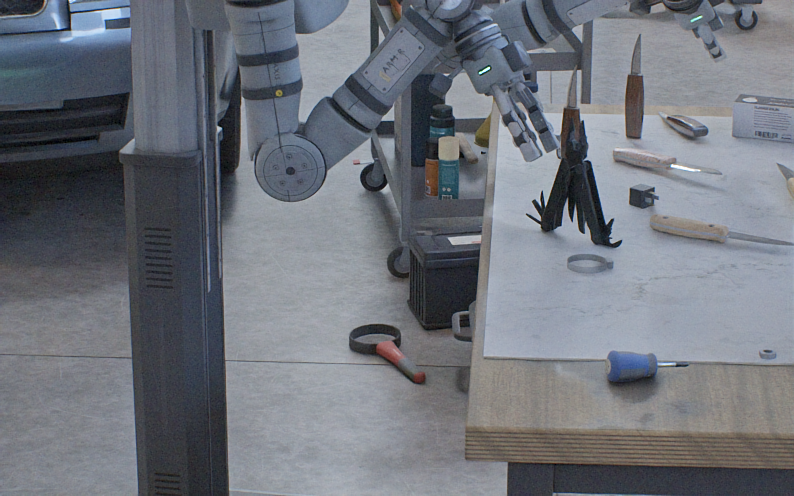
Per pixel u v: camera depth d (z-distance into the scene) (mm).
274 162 2786
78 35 4964
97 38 4980
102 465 4175
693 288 2667
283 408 4441
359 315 4948
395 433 4322
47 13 4939
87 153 5136
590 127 3351
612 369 2379
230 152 5736
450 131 5318
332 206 5710
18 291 5094
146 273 3072
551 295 2643
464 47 2734
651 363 2389
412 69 2765
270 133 2781
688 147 3249
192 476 3172
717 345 2486
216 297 3171
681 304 2614
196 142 3032
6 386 4546
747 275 2712
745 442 2262
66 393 4512
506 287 2670
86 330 4856
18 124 5046
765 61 7199
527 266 2743
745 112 3284
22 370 4631
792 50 7347
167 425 3146
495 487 4085
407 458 4209
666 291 2657
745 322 2556
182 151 3019
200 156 3030
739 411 2313
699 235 2838
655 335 2517
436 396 4501
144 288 3081
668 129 3342
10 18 4912
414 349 4750
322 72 7045
